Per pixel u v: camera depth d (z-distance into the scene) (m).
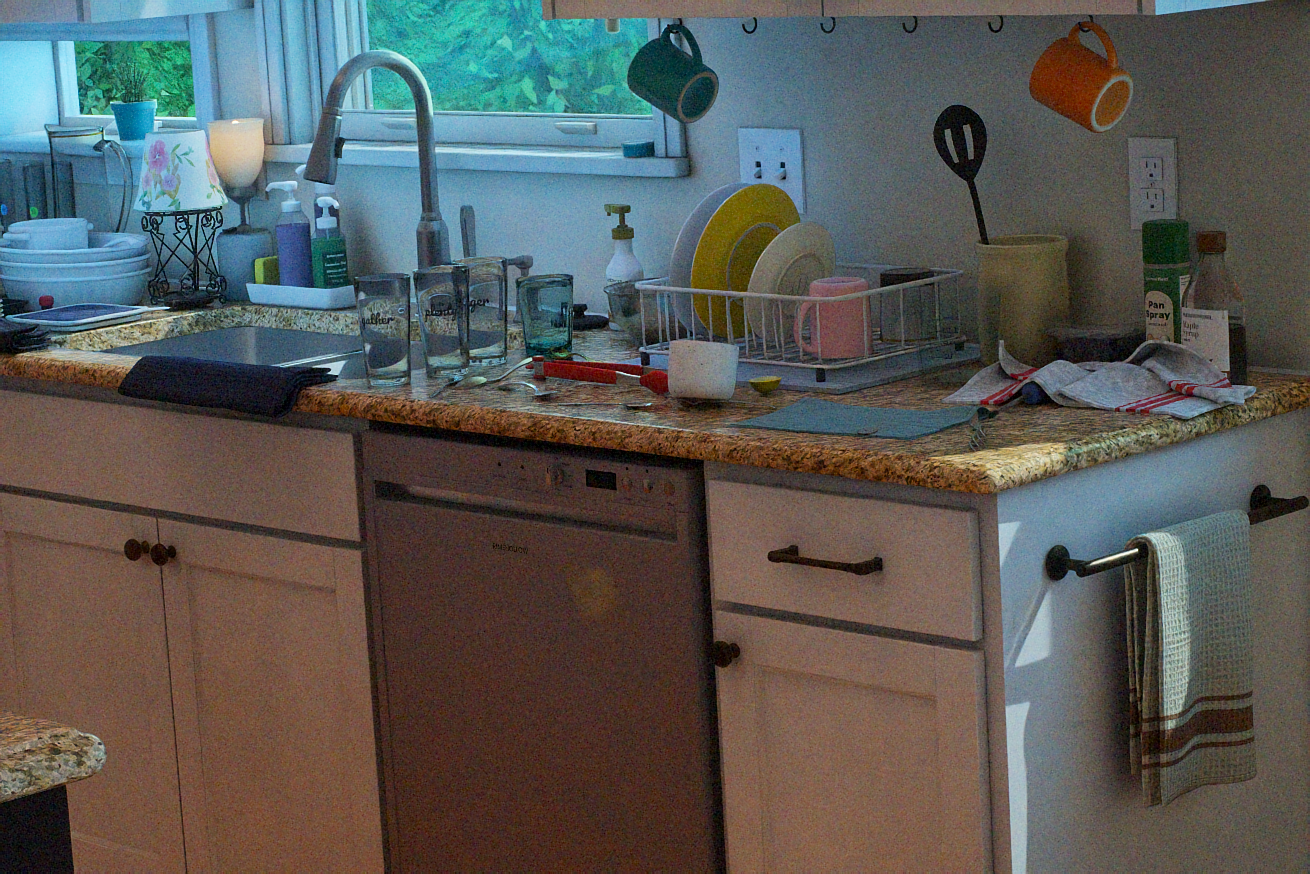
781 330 4.198
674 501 3.959
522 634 4.192
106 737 4.900
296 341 5.211
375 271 5.266
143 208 5.232
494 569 4.210
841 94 4.513
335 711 4.503
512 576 4.187
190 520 4.680
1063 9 3.820
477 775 4.299
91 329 5.103
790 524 3.833
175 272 5.637
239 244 5.319
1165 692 3.761
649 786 4.071
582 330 4.787
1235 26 4.046
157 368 4.594
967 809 3.711
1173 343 3.990
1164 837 3.907
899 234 4.481
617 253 4.744
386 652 4.390
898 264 4.491
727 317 4.262
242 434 4.537
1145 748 3.775
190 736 4.738
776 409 4.025
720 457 3.872
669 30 4.374
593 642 4.101
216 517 4.610
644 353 4.376
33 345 4.910
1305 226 4.022
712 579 3.966
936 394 4.067
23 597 4.995
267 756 4.628
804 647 3.849
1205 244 3.962
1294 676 4.072
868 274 4.532
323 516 4.441
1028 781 3.715
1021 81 4.292
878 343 4.330
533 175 4.971
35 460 4.901
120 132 5.707
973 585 3.656
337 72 4.908
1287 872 4.096
